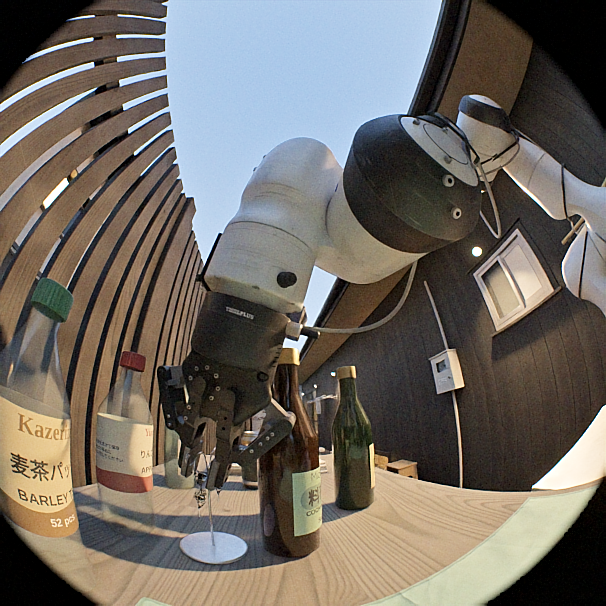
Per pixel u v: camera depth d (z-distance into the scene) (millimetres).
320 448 5215
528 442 637
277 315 155
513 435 799
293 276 142
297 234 157
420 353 2186
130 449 137
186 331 804
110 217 319
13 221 90
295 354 232
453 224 93
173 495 225
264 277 143
